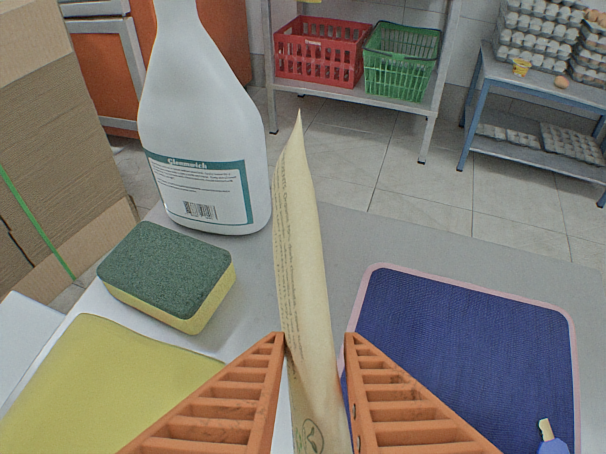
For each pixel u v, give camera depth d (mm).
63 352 237
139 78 1336
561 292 300
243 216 322
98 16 1230
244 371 103
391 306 291
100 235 1220
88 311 287
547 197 1500
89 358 236
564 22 1158
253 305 294
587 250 1297
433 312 286
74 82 921
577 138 1564
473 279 311
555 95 1222
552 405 231
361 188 1518
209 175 288
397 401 88
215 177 289
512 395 239
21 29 730
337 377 113
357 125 1844
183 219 338
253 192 308
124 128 1561
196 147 271
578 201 1489
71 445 205
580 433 216
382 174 1582
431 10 1537
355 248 335
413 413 86
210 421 79
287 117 1893
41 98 859
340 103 1997
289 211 131
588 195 1519
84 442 209
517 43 1279
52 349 246
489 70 1291
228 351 267
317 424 107
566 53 1230
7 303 603
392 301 294
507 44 1306
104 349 244
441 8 1516
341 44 1424
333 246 336
